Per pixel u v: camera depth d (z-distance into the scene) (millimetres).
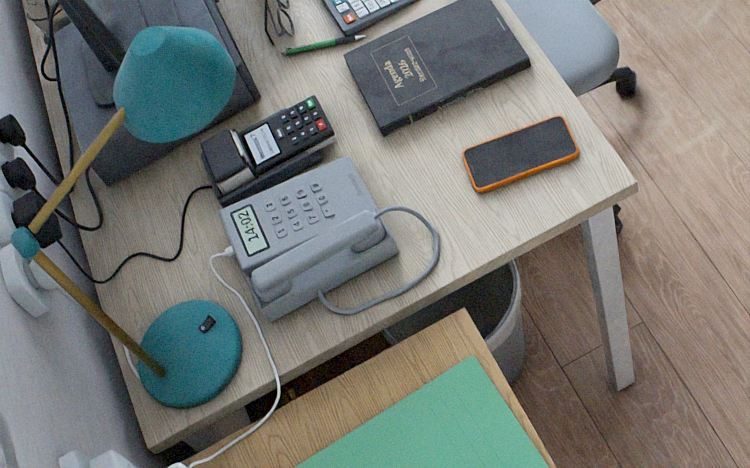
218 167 1427
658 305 2134
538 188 1418
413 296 1365
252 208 1399
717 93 2362
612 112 2372
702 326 2100
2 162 1288
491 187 1420
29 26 1731
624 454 1997
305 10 1636
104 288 1436
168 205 1489
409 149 1476
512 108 1487
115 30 1196
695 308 2120
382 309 1362
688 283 2148
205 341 1346
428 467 1270
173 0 1565
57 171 1634
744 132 2303
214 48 1058
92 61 1515
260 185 1456
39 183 1497
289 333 1363
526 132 1452
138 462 1337
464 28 1544
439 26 1553
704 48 2427
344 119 1518
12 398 1020
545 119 1458
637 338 2106
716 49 2422
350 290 1381
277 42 1611
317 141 1464
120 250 1463
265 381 1334
